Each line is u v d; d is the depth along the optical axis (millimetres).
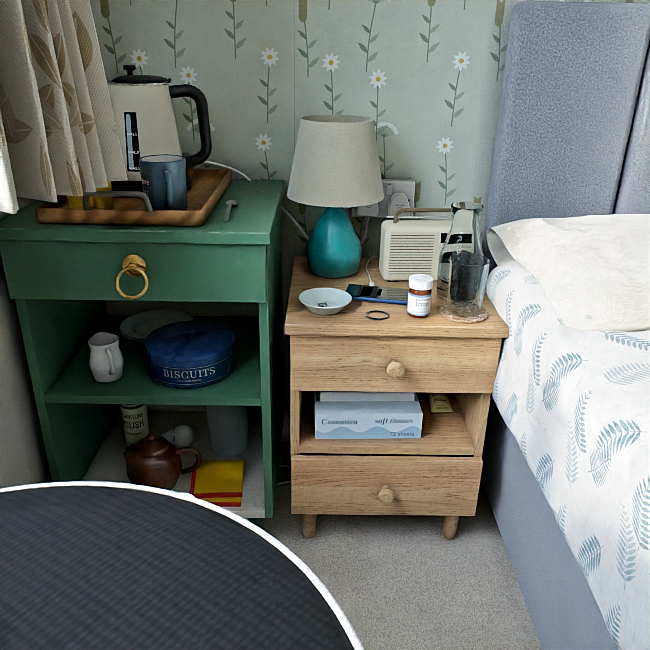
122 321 1486
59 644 304
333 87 1388
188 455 1523
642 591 679
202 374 1250
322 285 1336
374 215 1453
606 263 1036
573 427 856
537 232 1224
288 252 1547
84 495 427
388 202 1465
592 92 1315
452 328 1154
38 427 1302
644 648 668
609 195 1406
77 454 1402
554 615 1067
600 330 930
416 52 1359
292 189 1303
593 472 804
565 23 1260
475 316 1187
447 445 1312
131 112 1190
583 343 901
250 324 1545
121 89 1181
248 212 1177
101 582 342
